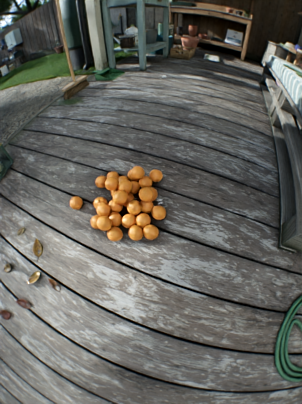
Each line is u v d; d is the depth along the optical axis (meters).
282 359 0.322
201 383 0.332
